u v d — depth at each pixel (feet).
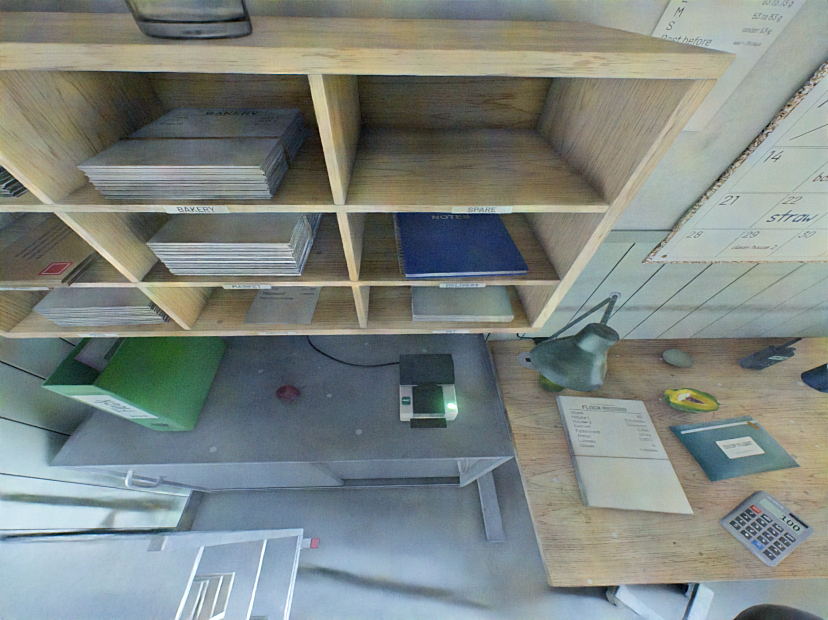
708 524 2.293
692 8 1.242
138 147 1.036
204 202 1.012
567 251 1.305
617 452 2.572
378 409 2.646
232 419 2.567
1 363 2.155
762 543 2.184
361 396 2.727
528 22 1.199
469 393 2.763
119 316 1.587
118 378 1.848
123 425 2.519
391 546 3.955
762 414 2.895
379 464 3.285
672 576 2.087
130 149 1.023
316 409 2.638
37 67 0.688
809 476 2.531
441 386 2.551
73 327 1.626
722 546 2.204
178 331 1.620
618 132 0.996
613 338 1.683
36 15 1.088
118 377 1.849
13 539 2.053
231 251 1.231
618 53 0.691
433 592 3.663
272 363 2.947
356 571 3.783
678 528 2.274
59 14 1.129
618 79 0.993
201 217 1.323
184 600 1.719
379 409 2.646
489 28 1.012
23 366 2.278
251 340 3.131
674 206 2.046
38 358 2.373
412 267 1.347
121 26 0.889
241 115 1.296
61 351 2.535
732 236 2.232
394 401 2.699
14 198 1.011
